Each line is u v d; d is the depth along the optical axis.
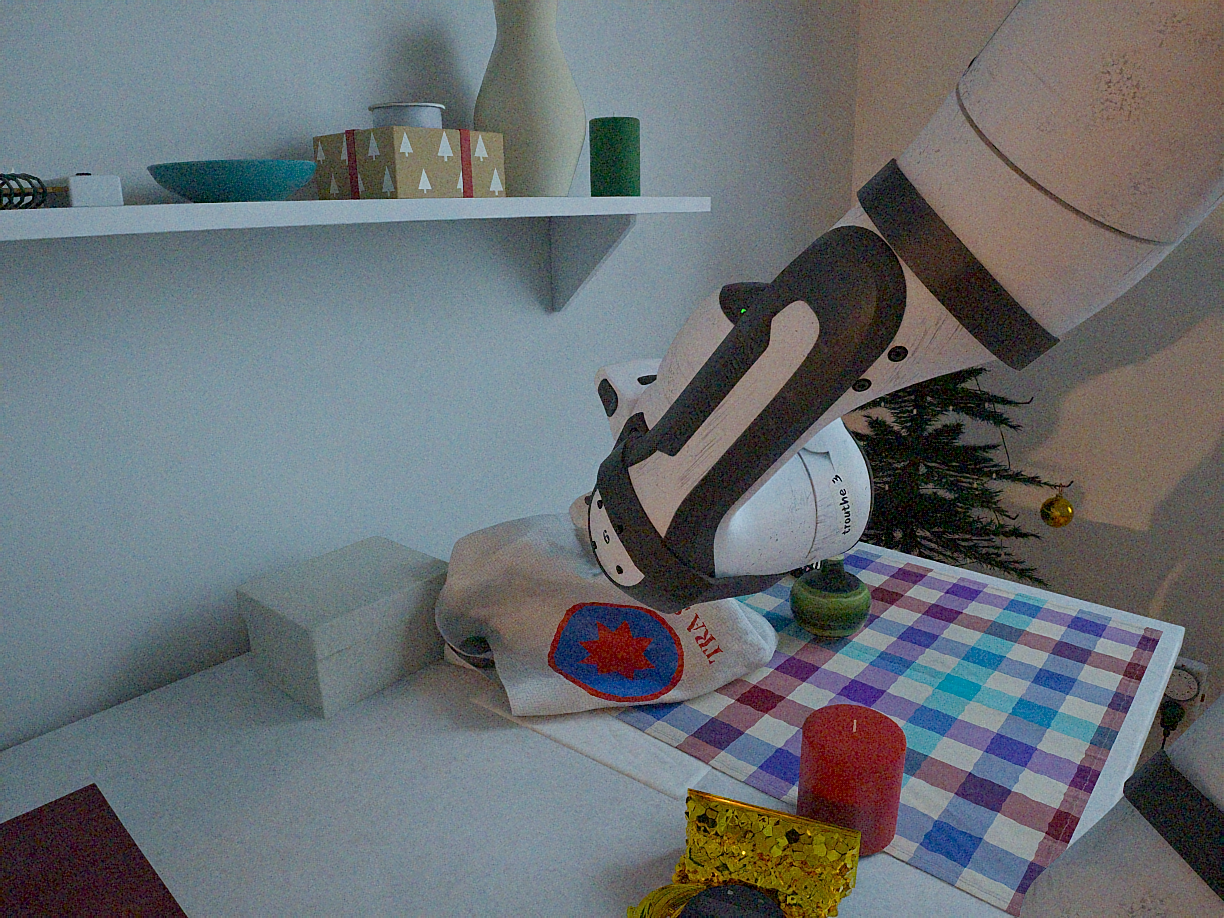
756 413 0.370
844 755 0.511
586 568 0.720
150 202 0.675
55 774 0.615
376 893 0.506
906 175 0.328
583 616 0.746
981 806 0.566
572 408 1.111
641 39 1.078
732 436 0.383
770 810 0.503
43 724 0.683
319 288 0.805
